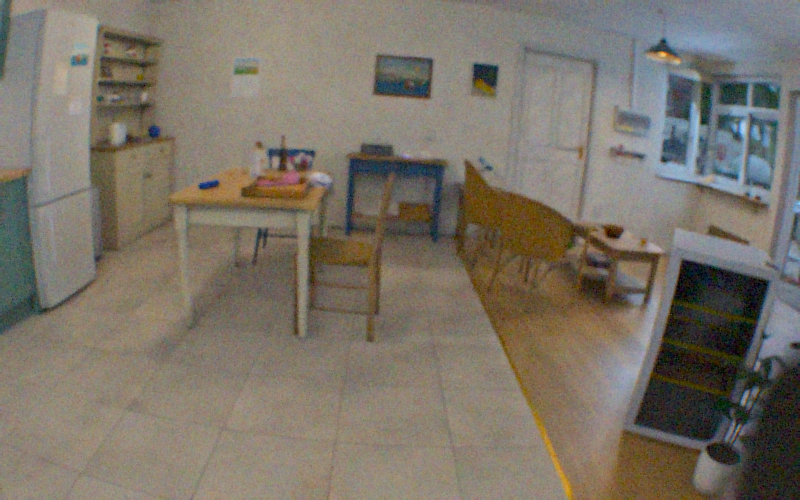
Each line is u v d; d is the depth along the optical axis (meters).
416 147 4.775
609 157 4.842
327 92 4.594
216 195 2.352
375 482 1.552
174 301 2.830
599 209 4.999
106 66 3.407
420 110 4.673
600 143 4.799
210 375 2.091
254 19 4.346
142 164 3.929
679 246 1.637
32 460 1.239
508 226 3.216
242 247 4.054
